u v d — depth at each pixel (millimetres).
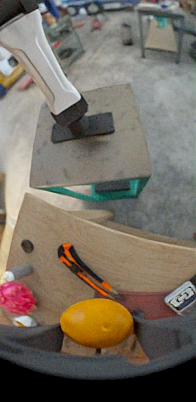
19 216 288
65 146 410
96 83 1678
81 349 99
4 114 2023
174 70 1486
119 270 203
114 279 197
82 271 210
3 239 1231
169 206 1004
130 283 187
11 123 1854
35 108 1806
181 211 961
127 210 1081
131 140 366
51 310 181
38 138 450
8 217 1312
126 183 915
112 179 343
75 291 199
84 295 192
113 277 199
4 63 3512
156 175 1120
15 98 2105
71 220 259
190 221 909
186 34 1855
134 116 390
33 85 2085
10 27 85
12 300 140
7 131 1815
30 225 274
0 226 1206
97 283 194
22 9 75
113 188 924
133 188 989
